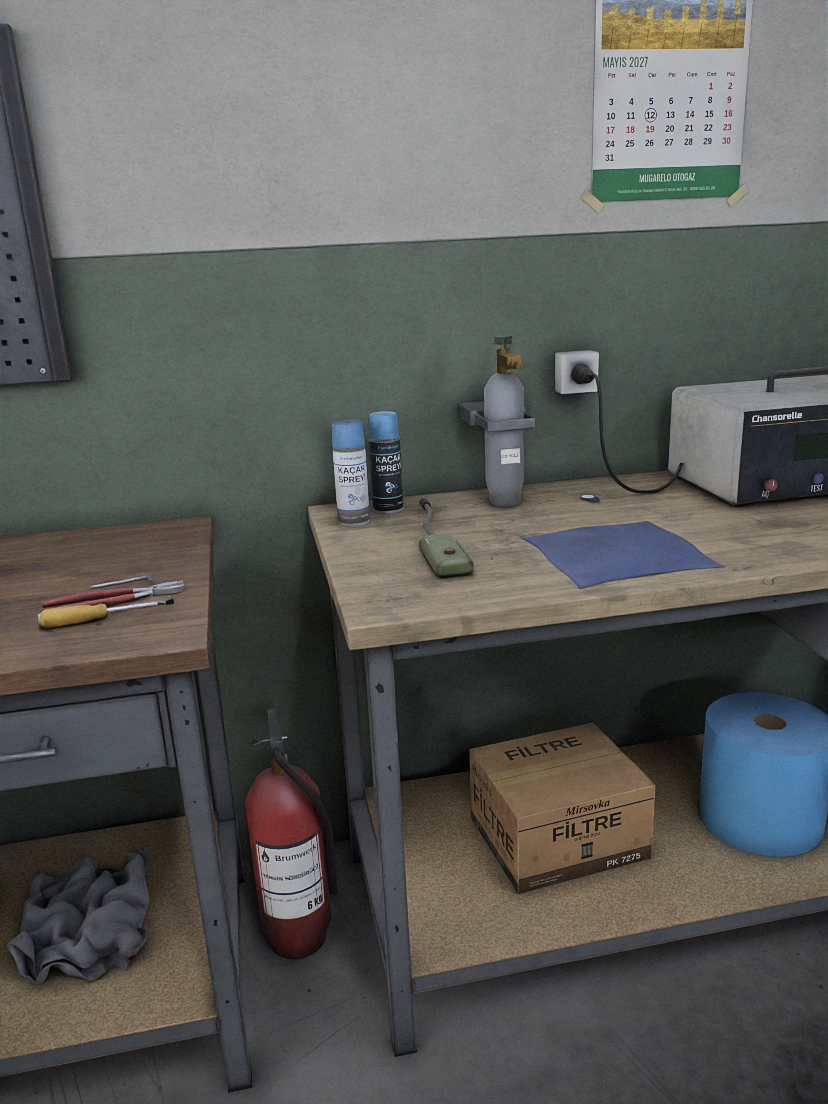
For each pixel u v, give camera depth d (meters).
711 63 1.794
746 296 1.974
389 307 1.822
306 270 1.766
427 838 1.940
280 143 1.682
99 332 1.725
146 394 1.780
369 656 1.359
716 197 1.885
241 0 1.593
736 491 1.736
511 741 1.958
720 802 1.871
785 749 1.778
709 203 1.889
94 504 1.830
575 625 1.416
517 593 1.403
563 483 1.982
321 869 1.828
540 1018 1.702
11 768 1.299
